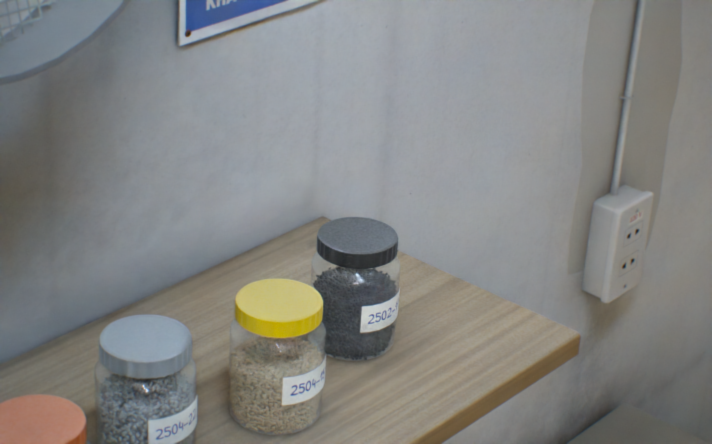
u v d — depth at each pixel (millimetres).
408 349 1195
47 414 939
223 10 1194
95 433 1079
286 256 1311
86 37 911
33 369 1143
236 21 1209
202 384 1138
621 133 1735
